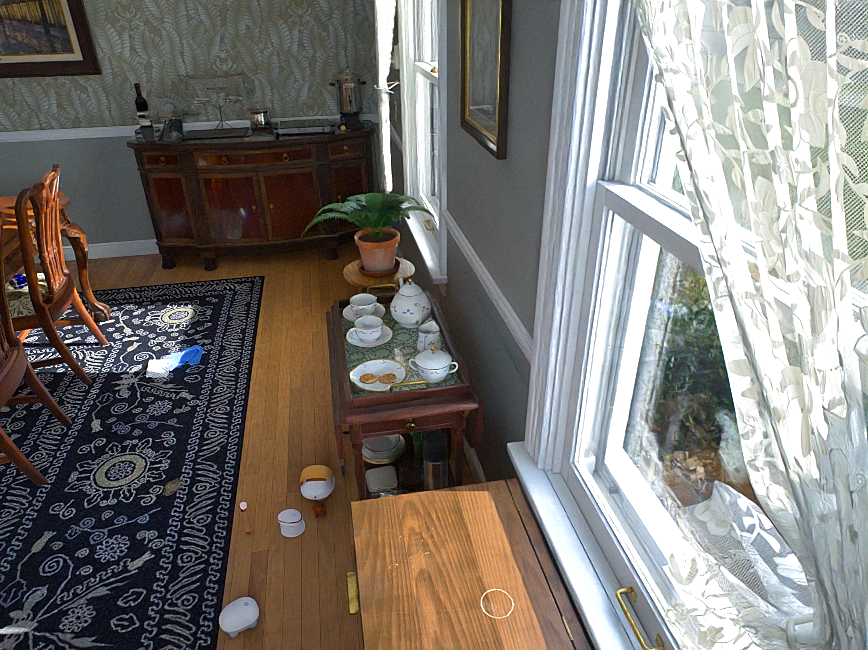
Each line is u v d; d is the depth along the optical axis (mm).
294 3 3845
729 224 544
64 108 3895
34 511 2244
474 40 1694
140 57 3834
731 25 497
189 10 3759
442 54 2119
